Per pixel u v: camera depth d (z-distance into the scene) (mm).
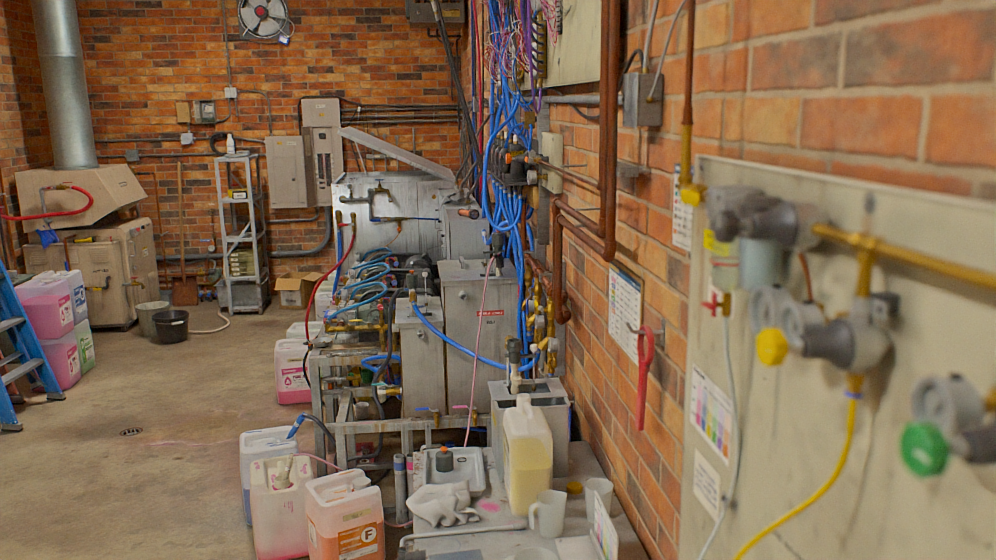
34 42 6911
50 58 6258
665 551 1665
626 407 1936
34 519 3646
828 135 944
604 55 1674
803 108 1001
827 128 945
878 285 778
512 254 4124
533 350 2194
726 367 1097
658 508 1703
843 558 865
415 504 1981
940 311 687
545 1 2404
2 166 6286
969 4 698
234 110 7460
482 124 4685
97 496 3852
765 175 1018
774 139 1085
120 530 3537
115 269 6537
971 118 701
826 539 900
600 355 2194
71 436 4567
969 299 650
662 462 1660
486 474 2193
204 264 7762
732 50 1213
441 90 7628
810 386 923
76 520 3630
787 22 1034
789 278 964
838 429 864
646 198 1696
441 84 7615
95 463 4212
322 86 7498
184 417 4818
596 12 1890
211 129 7477
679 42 1449
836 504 875
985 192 688
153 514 3671
